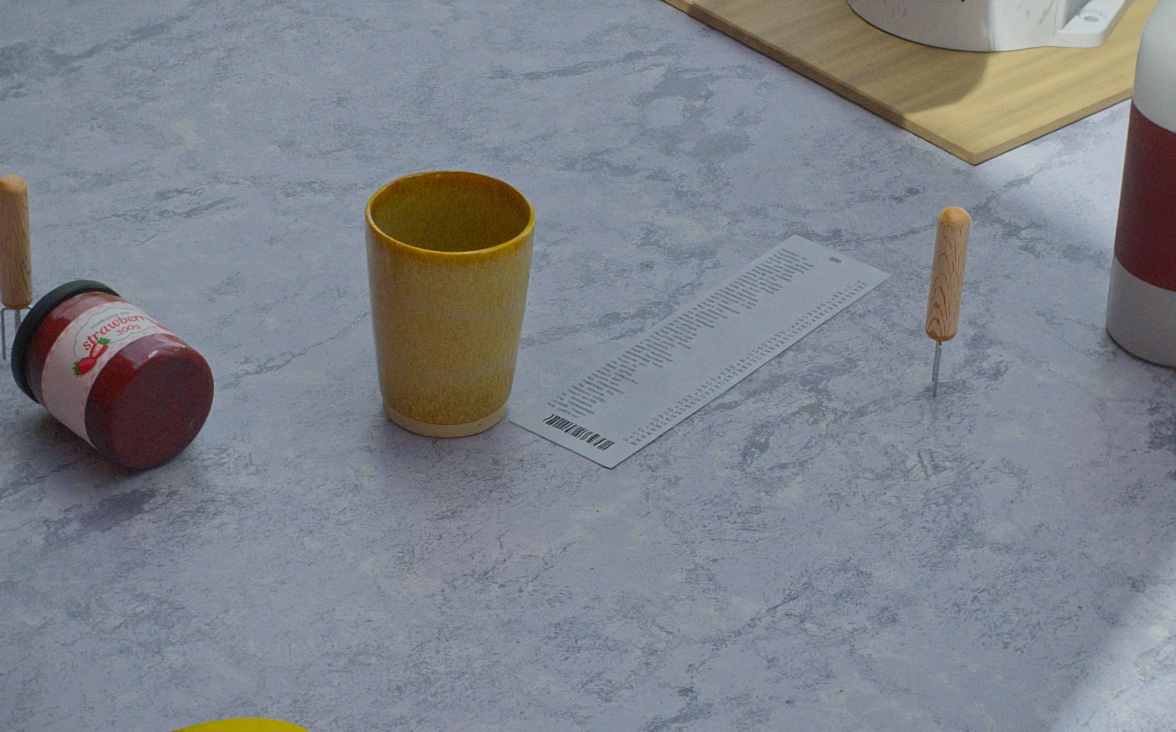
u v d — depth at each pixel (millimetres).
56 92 1954
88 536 1595
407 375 1655
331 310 1770
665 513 1631
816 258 1835
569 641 1544
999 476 1670
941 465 1676
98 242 1817
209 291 1781
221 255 1812
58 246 1812
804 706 1512
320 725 1486
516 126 1944
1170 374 1754
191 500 1623
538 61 2012
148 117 1934
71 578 1567
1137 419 1718
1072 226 1877
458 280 1616
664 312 1783
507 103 1967
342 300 1779
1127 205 1734
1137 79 1704
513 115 1955
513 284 1635
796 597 1579
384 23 2044
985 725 1506
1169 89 1680
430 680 1515
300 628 1543
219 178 1880
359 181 1884
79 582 1565
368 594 1567
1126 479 1672
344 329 1756
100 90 1958
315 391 1706
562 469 1658
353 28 2036
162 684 1505
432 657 1529
